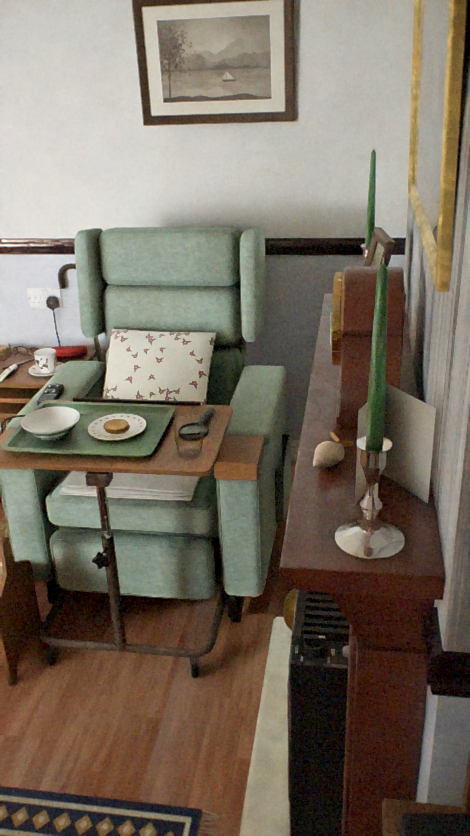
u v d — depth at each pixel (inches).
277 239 115.60
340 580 36.67
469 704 37.26
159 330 106.00
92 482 77.75
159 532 91.16
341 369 51.30
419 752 43.87
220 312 103.75
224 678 87.47
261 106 107.68
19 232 121.90
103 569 91.50
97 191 117.08
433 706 39.01
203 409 88.56
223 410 88.11
